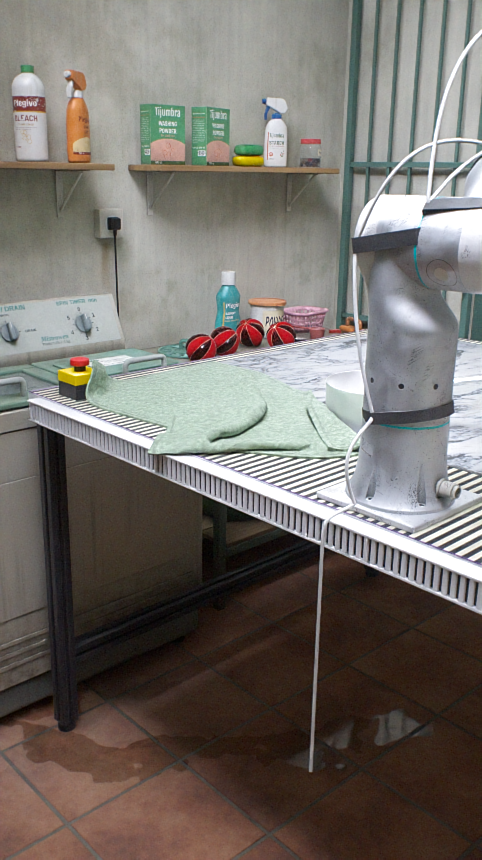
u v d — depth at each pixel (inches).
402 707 84.00
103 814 69.43
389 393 44.29
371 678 88.86
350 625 99.05
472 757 76.97
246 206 112.51
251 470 52.63
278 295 120.64
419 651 93.89
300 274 122.72
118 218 96.38
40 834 67.26
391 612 102.18
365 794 72.16
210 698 84.94
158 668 89.90
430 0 107.25
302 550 98.59
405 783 73.56
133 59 95.70
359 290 123.09
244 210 112.44
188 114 102.63
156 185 101.88
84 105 87.85
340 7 115.65
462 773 74.89
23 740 78.36
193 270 108.90
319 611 45.93
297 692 86.27
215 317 113.41
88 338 92.54
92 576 81.83
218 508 97.70
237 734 79.57
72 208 94.87
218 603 101.38
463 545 42.49
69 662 77.76
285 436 58.95
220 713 82.62
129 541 84.02
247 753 77.00
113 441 59.97
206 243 109.32
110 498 81.07
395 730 80.51
